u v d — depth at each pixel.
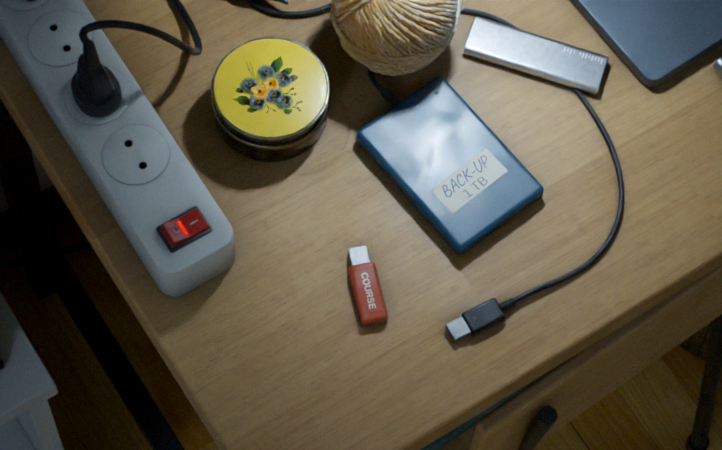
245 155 1.280
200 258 1.208
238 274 1.246
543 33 1.333
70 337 2.016
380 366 1.222
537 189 1.265
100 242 1.252
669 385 2.018
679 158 1.295
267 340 1.227
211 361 1.219
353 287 1.237
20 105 1.293
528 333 1.235
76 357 2.007
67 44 1.269
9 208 1.882
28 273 2.024
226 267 1.240
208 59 1.314
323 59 1.317
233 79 1.267
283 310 1.236
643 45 1.317
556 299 1.246
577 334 1.236
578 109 1.308
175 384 1.998
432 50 1.268
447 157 1.273
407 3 1.240
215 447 1.970
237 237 1.257
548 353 1.230
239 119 1.255
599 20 1.325
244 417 1.204
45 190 2.023
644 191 1.283
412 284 1.247
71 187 1.268
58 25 1.275
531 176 1.269
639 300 1.248
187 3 1.333
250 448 1.195
